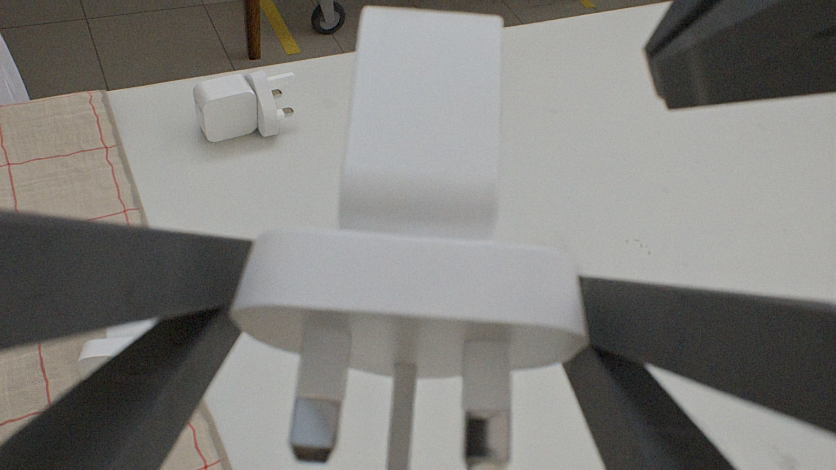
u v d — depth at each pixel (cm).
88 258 5.3
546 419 37.8
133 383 7.3
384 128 8.4
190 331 8.2
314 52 171.7
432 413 36.9
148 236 6.3
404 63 8.8
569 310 7.8
